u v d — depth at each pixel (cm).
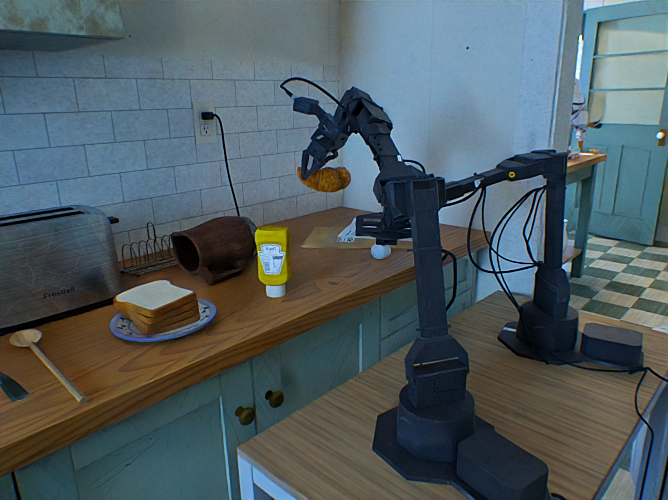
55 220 94.1
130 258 133.6
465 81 149.4
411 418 79.6
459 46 148.1
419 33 156.0
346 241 144.2
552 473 77.5
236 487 97.9
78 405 69.3
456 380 81.2
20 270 89.7
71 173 118.8
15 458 62.6
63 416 66.9
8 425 65.3
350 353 118.9
